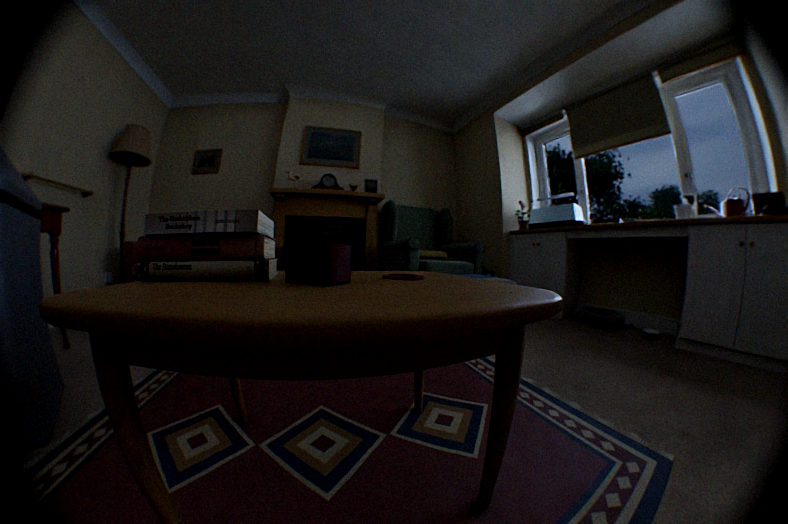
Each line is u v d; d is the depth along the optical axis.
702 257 0.496
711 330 0.431
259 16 0.768
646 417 0.319
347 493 0.284
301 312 0.125
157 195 1.377
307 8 0.806
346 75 1.600
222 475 0.247
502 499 0.252
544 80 1.204
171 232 0.201
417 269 1.651
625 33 0.492
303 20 0.901
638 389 0.446
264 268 0.267
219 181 1.660
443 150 2.563
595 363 0.709
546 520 0.184
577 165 1.597
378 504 0.265
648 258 0.974
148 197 1.319
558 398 0.543
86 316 0.061
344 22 0.980
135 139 0.811
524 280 1.855
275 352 0.157
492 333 0.221
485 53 1.222
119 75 0.541
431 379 0.763
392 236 2.067
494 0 0.717
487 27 0.954
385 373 0.187
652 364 0.556
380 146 2.132
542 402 0.539
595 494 0.194
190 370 0.131
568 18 0.662
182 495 0.168
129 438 0.091
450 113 2.236
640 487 0.159
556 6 0.613
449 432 0.473
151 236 0.192
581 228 1.261
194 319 0.094
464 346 0.210
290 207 1.785
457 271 1.739
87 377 0.282
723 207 0.378
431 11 0.889
